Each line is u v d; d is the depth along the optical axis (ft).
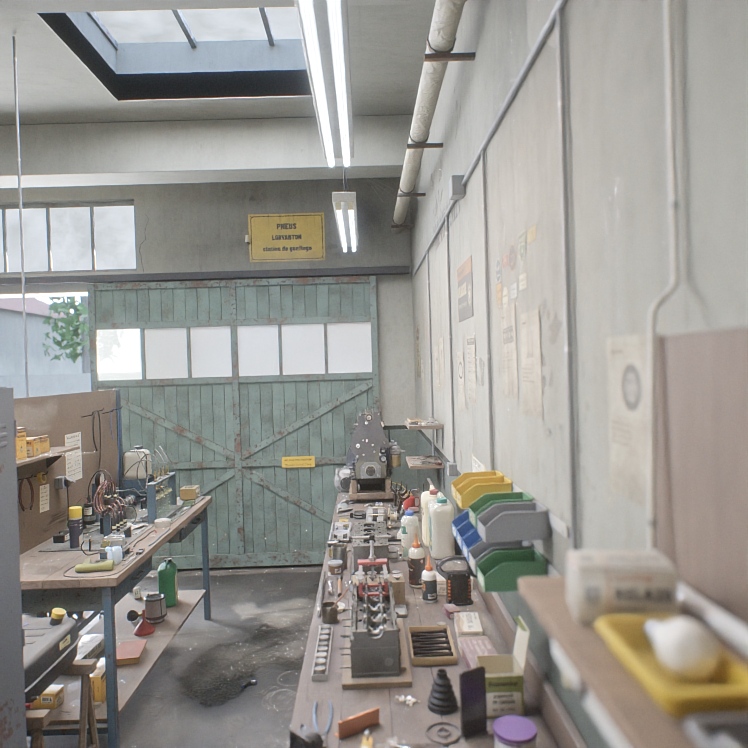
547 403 5.308
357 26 11.211
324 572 9.111
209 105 14.358
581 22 4.242
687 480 2.771
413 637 7.009
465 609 7.876
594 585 2.513
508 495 6.056
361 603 7.250
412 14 10.894
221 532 18.736
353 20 11.014
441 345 12.315
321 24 5.183
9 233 19.175
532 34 5.398
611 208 3.835
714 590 2.581
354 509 13.614
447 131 10.646
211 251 18.915
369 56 12.322
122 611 13.835
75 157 15.094
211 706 11.148
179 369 18.696
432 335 13.913
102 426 14.245
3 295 19.069
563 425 4.897
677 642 2.006
